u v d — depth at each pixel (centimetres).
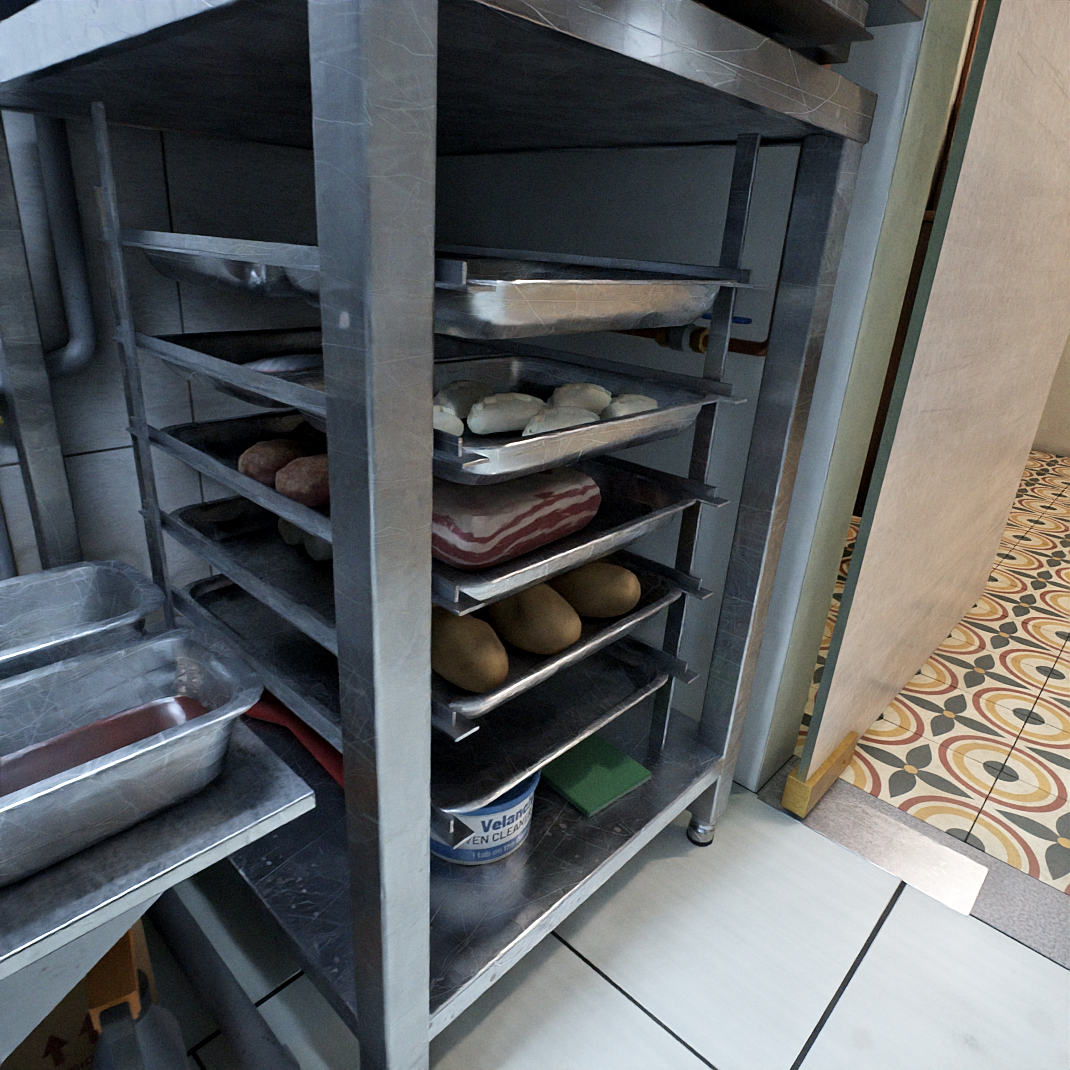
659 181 88.7
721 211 84.2
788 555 89.0
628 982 74.0
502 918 62.9
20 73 54.4
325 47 29.7
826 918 82.5
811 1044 69.2
